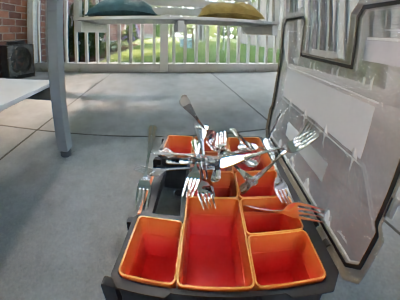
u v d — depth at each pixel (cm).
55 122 53.8
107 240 30.8
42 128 71.4
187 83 164.9
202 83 165.8
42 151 56.0
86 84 148.9
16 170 43.9
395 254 20.6
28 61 162.1
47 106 96.0
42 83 51.4
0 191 34.9
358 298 16.9
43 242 26.7
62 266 23.5
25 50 158.3
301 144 31.4
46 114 85.7
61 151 55.1
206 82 169.6
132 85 153.1
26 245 24.9
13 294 16.7
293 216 26.3
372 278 18.7
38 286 19.2
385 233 25.1
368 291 17.2
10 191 36.0
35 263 22.4
